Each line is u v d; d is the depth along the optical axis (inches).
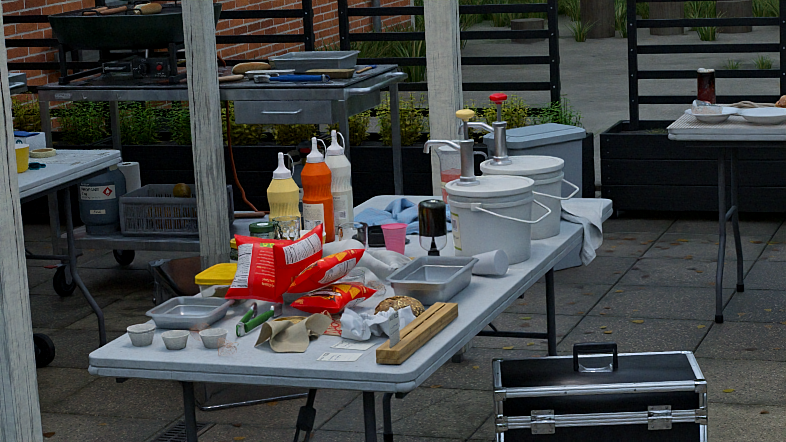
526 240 179.30
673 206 334.89
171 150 350.55
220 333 154.64
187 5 277.63
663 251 311.37
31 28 414.09
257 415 231.15
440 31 239.86
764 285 284.10
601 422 170.90
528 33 338.57
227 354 151.12
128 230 297.44
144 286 306.48
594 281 292.64
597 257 309.57
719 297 262.35
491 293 167.14
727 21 341.12
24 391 140.94
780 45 337.16
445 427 222.42
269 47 540.47
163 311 162.61
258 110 282.51
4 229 137.77
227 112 312.21
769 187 328.07
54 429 229.84
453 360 250.39
